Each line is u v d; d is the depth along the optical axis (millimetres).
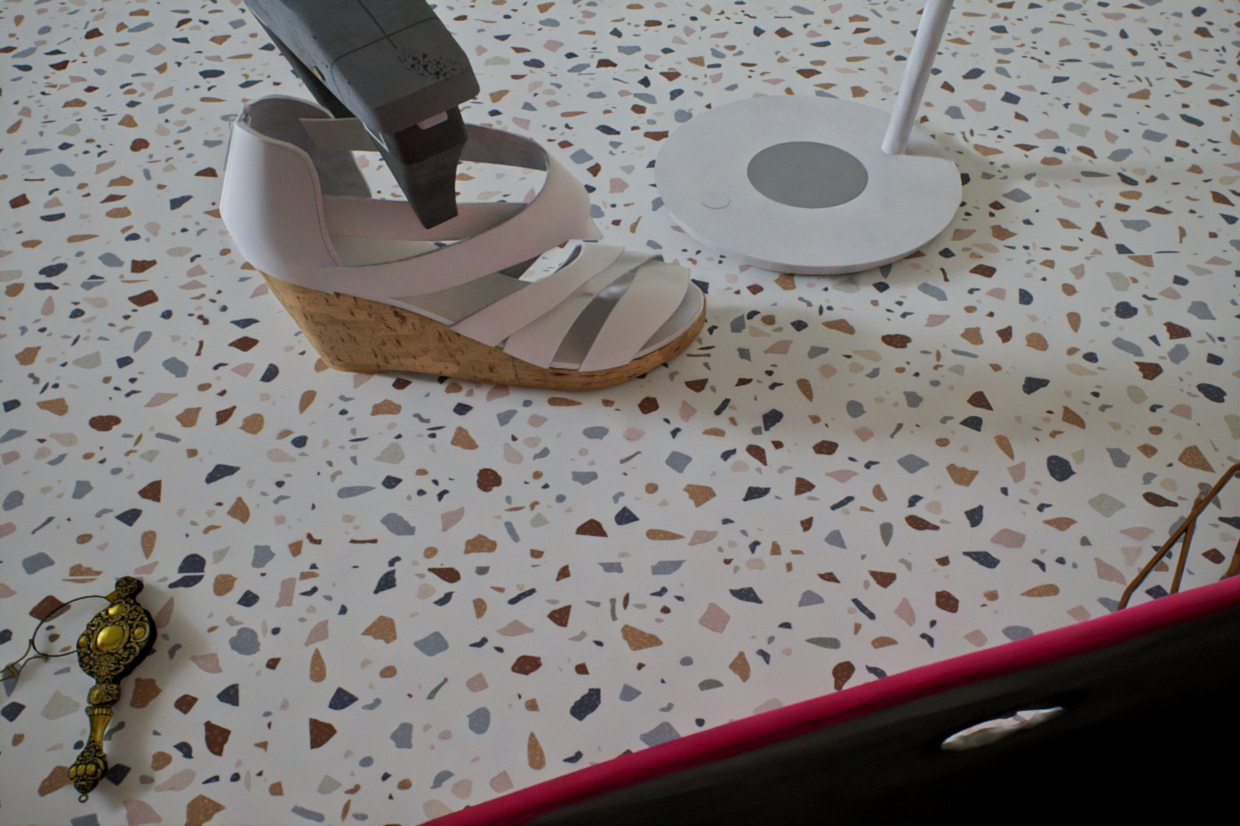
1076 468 531
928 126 709
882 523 511
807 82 741
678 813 216
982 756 259
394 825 422
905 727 193
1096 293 609
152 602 484
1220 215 652
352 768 436
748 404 558
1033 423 549
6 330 592
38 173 679
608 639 473
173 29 784
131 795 429
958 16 794
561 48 768
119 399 560
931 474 529
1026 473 529
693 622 478
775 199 637
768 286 613
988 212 654
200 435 545
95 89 737
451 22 790
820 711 176
